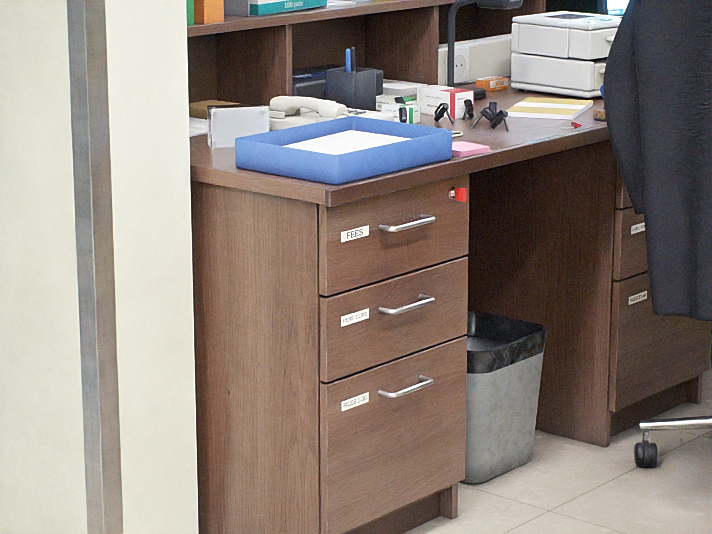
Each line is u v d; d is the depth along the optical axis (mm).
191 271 3332
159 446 3341
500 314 4160
